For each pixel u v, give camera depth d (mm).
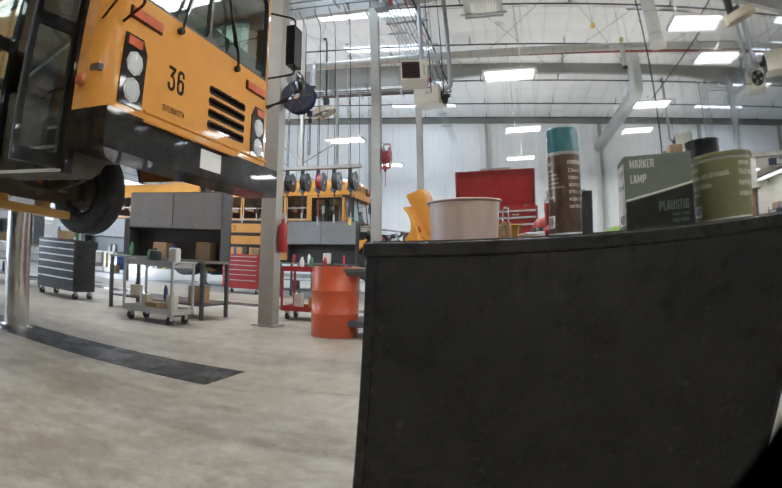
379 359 841
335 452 2135
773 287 551
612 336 684
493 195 6314
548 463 668
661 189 771
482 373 763
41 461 1643
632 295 686
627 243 707
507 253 793
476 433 738
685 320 628
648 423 608
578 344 707
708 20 6992
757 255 583
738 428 507
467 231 901
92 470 1671
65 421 2214
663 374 622
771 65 7687
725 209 701
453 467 736
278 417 2717
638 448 601
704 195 753
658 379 624
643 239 695
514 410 723
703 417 556
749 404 511
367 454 803
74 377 3151
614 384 659
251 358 4546
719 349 580
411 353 821
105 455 1863
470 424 747
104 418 2383
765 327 540
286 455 2092
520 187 6177
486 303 791
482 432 734
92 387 2973
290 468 1927
